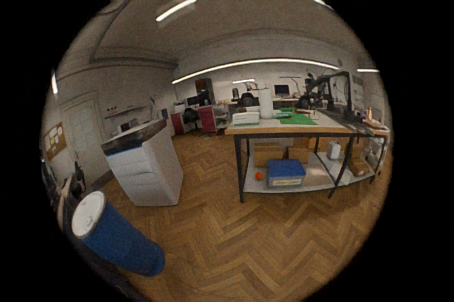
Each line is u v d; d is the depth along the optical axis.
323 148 1.612
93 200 0.333
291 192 0.874
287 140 1.585
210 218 1.001
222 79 3.545
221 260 0.558
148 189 1.062
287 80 2.795
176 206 1.197
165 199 1.142
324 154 1.161
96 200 0.344
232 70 3.291
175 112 4.161
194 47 3.013
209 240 0.760
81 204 0.259
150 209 1.144
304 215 0.719
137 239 0.433
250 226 0.831
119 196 1.345
